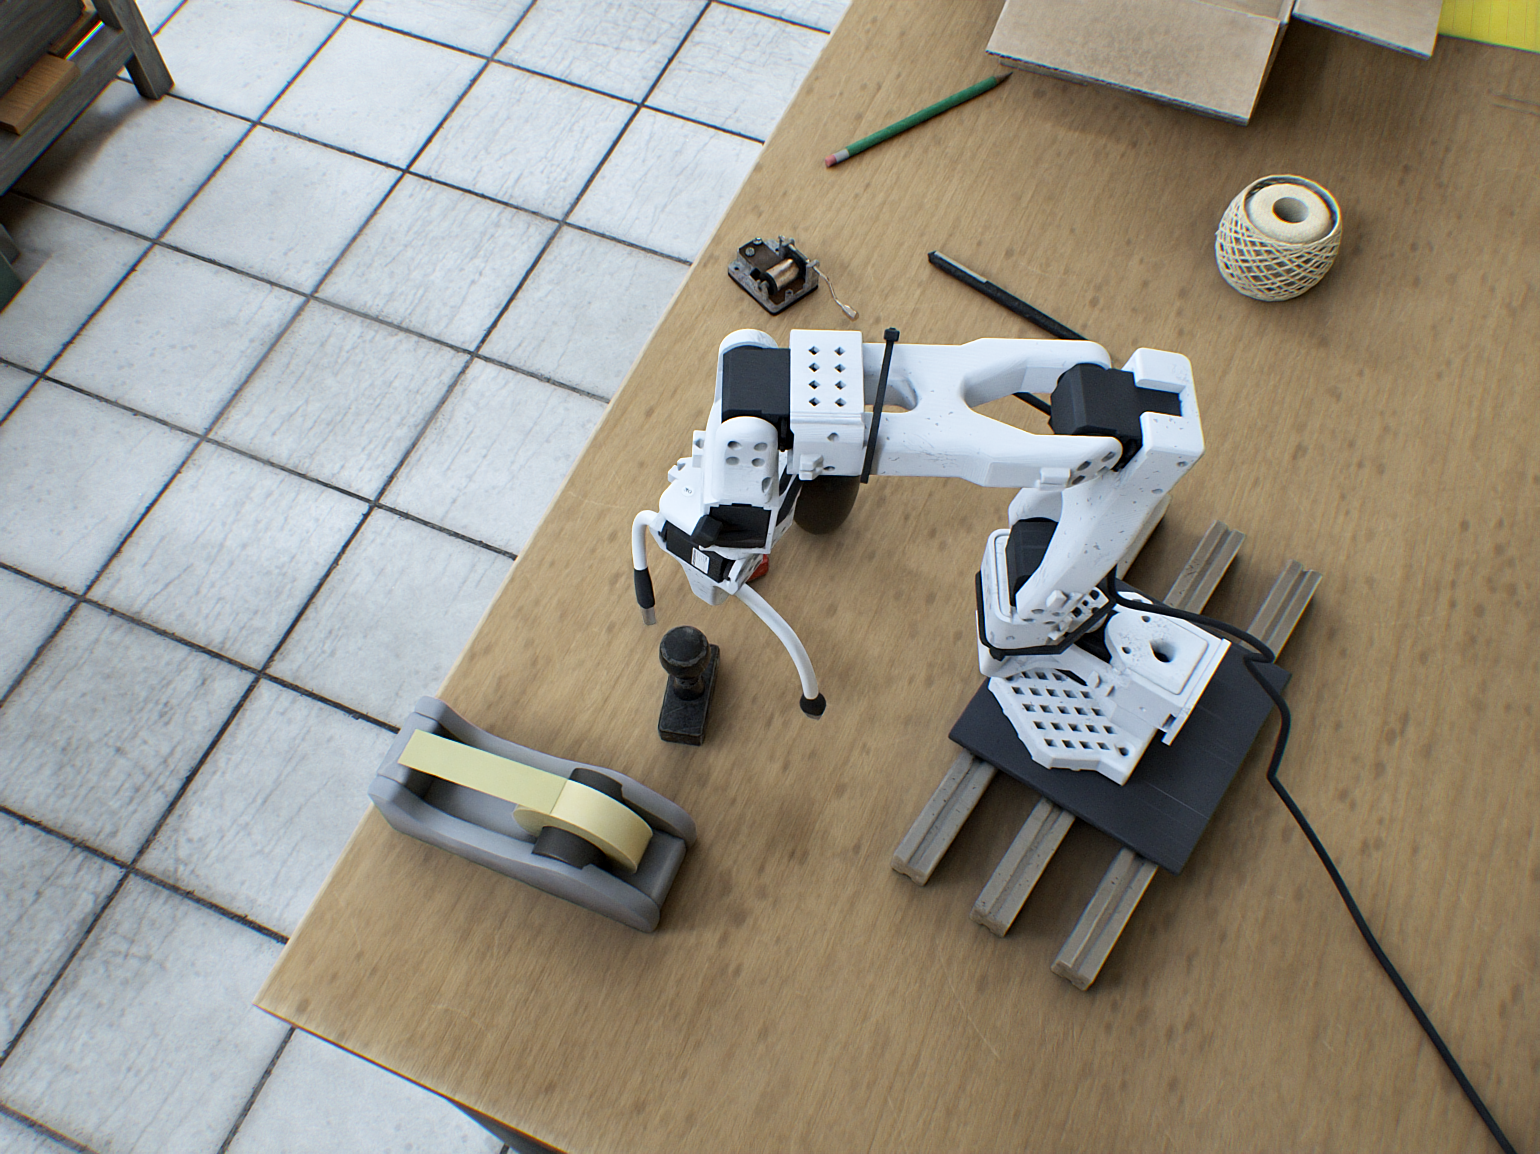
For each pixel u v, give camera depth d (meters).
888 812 0.746
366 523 1.905
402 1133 1.522
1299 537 0.828
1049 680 0.735
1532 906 0.719
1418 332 0.902
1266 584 0.812
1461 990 0.698
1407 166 0.974
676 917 0.719
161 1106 1.538
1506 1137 0.664
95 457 1.962
